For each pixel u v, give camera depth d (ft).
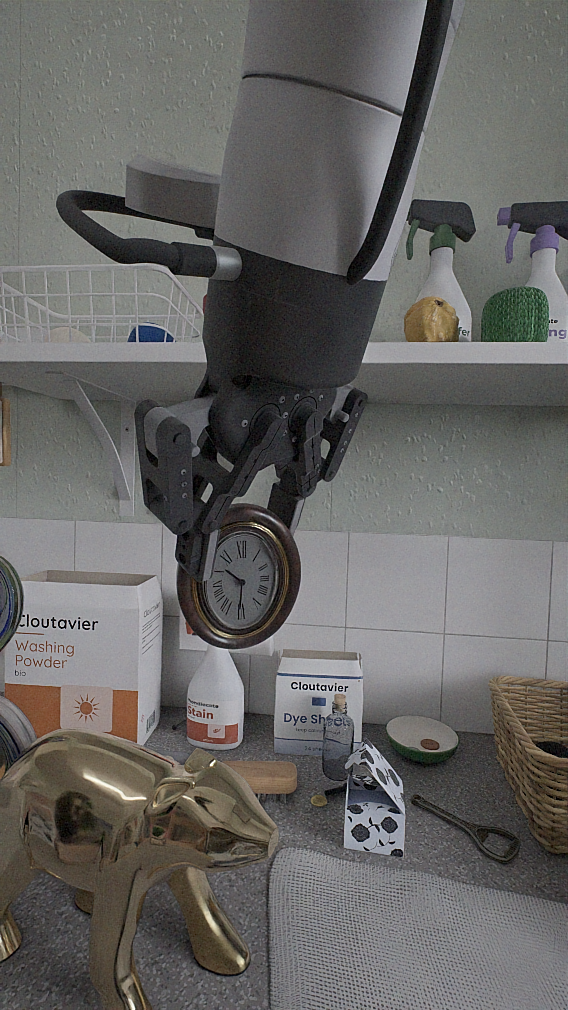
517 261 2.275
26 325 1.869
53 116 2.505
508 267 2.280
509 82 2.249
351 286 0.581
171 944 1.236
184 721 2.371
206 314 0.661
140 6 2.432
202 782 1.058
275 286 0.569
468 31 2.261
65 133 2.501
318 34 0.455
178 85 2.425
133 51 2.445
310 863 1.499
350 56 0.460
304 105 0.483
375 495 2.391
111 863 1.031
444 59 0.509
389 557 2.375
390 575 2.377
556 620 2.297
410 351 1.577
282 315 0.585
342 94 0.480
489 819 1.744
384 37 0.455
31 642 2.090
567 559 2.281
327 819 1.717
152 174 0.623
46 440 2.577
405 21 0.453
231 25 2.384
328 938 1.253
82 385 2.088
